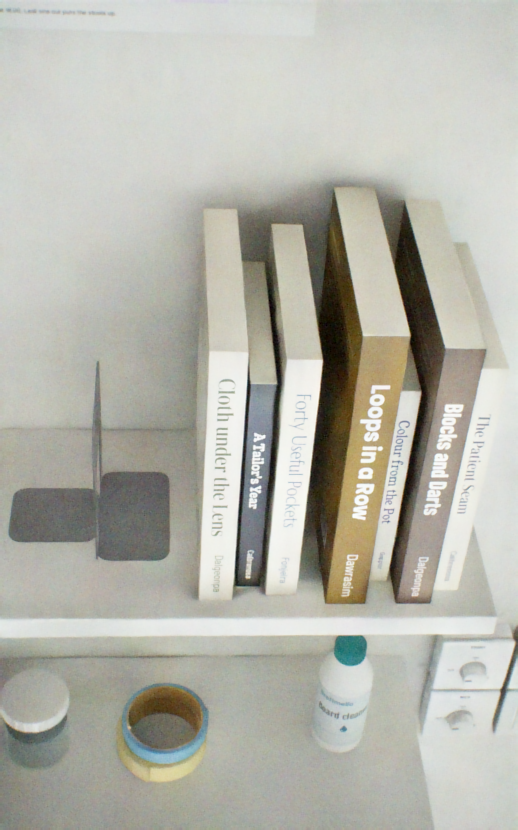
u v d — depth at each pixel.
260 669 1.421
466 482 0.989
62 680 1.289
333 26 0.956
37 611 1.024
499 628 1.424
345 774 1.324
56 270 1.082
